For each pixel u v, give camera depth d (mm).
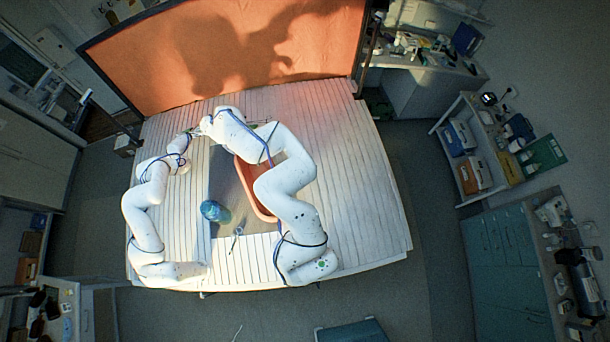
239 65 1040
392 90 1994
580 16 422
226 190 957
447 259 1510
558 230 700
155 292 1432
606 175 469
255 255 840
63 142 1735
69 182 1853
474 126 1709
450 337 1176
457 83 1445
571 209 683
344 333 1124
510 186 982
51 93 1644
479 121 1217
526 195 1091
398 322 1320
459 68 1316
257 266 822
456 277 1424
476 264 1277
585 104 538
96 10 948
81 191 1862
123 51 677
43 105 1534
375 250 834
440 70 1285
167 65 880
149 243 499
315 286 1507
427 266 1507
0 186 872
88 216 1717
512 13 822
